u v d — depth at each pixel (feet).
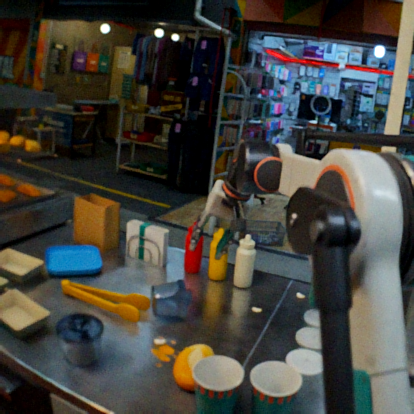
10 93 3.338
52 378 1.965
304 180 1.657
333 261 0.582
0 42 19.637
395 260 0.760
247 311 3.337
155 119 26.463
